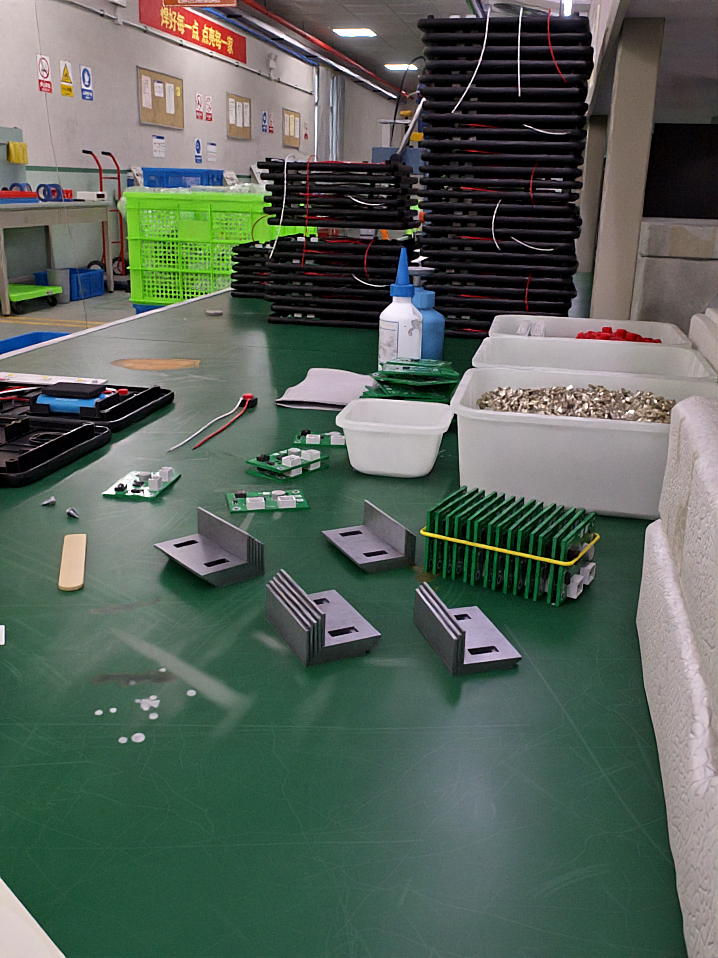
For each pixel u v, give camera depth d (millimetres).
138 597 406
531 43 1003
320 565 445
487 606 407
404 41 14633
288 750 300
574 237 1055
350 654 359
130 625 380
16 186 6546
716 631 233
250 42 11936
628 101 873
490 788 284
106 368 889
